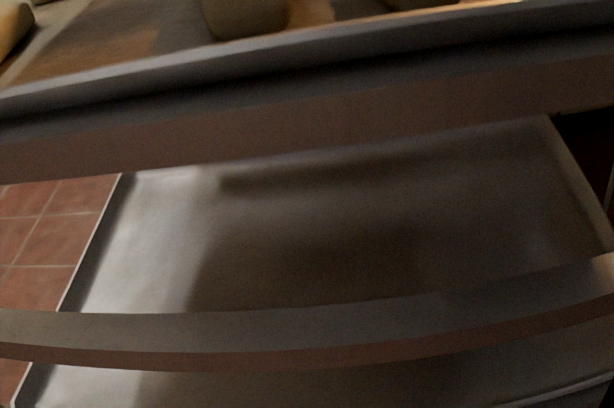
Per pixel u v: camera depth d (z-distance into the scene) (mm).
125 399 420
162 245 587
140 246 599
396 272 413
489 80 141
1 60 328
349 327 241
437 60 159
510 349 280
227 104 191
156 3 328
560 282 182
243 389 384
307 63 185
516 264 340
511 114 143
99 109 228
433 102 155
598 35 121
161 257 570
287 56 183
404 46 164
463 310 210
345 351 235
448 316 213
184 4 305
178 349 279
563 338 252
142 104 217
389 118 165
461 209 431
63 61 291
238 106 186
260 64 189
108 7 362
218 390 393
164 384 420
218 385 398
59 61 294
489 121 148
